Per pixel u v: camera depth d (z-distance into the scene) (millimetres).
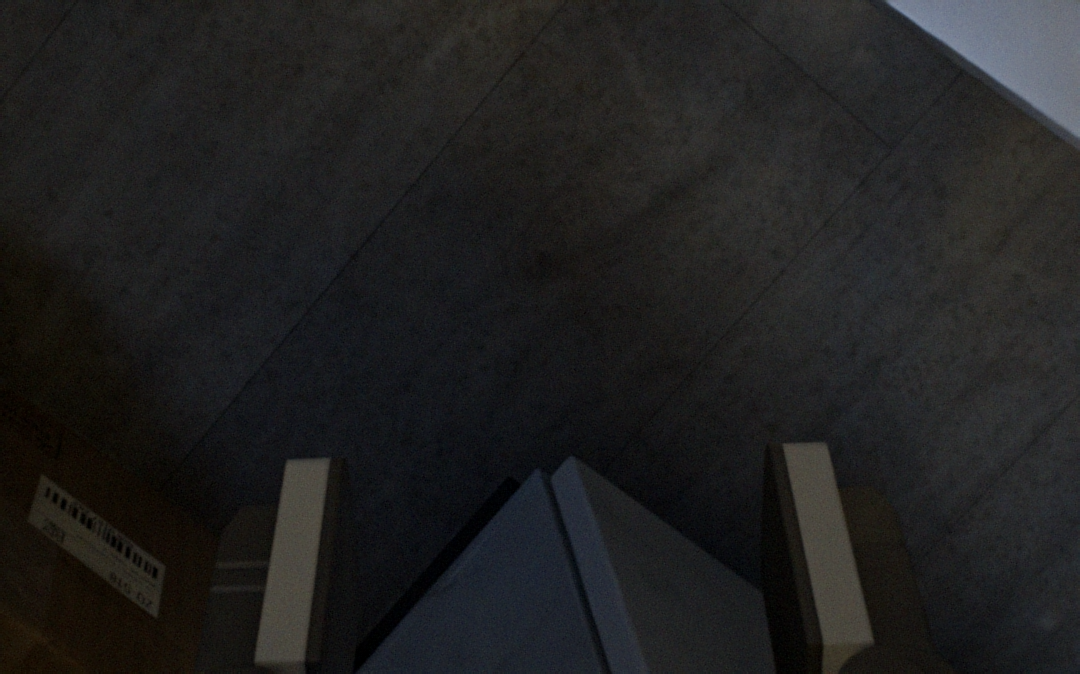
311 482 220
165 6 918
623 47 955
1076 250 1029
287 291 981
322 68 939
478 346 1006
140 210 955
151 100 935
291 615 201
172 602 928
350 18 932
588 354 1015
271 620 200
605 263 997
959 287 1029
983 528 1088
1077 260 1032
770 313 1020
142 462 1006
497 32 944
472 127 960
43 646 816
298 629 199
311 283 981
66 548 888
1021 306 1038
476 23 941
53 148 937
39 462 935
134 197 952
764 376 1034
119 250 961
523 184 975
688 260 1003
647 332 1015
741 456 1050
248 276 975
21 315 967
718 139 980
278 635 198
